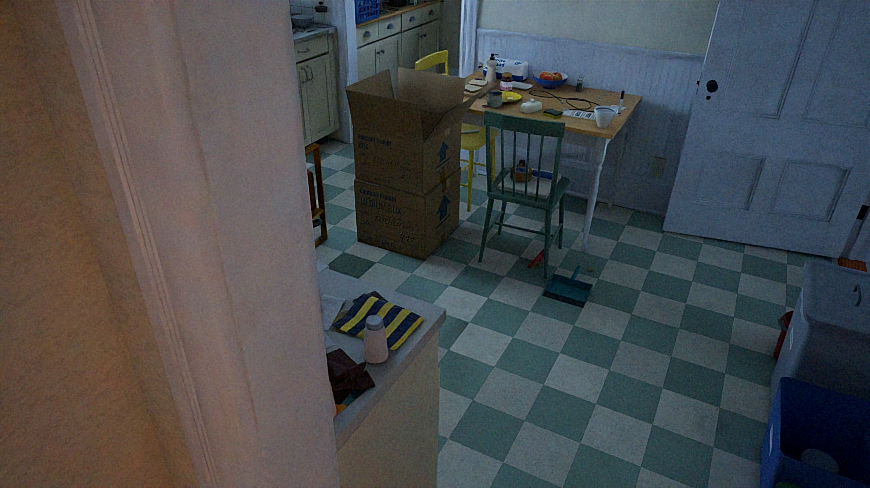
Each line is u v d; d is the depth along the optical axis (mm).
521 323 2899
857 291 2157
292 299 693
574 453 2241
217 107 518
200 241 550
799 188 3319
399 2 5160
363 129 3146
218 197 547
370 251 3442
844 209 3288
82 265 684
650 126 3672
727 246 3550
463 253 3439
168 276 606
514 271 3287
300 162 649
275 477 762
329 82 4577
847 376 2071
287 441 765
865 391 2067
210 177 532
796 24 2941
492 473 2160
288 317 696
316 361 778
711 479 2152
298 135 634
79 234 671
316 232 3619
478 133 3844
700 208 3538
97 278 706
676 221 3624
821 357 2081
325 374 818
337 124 4815
